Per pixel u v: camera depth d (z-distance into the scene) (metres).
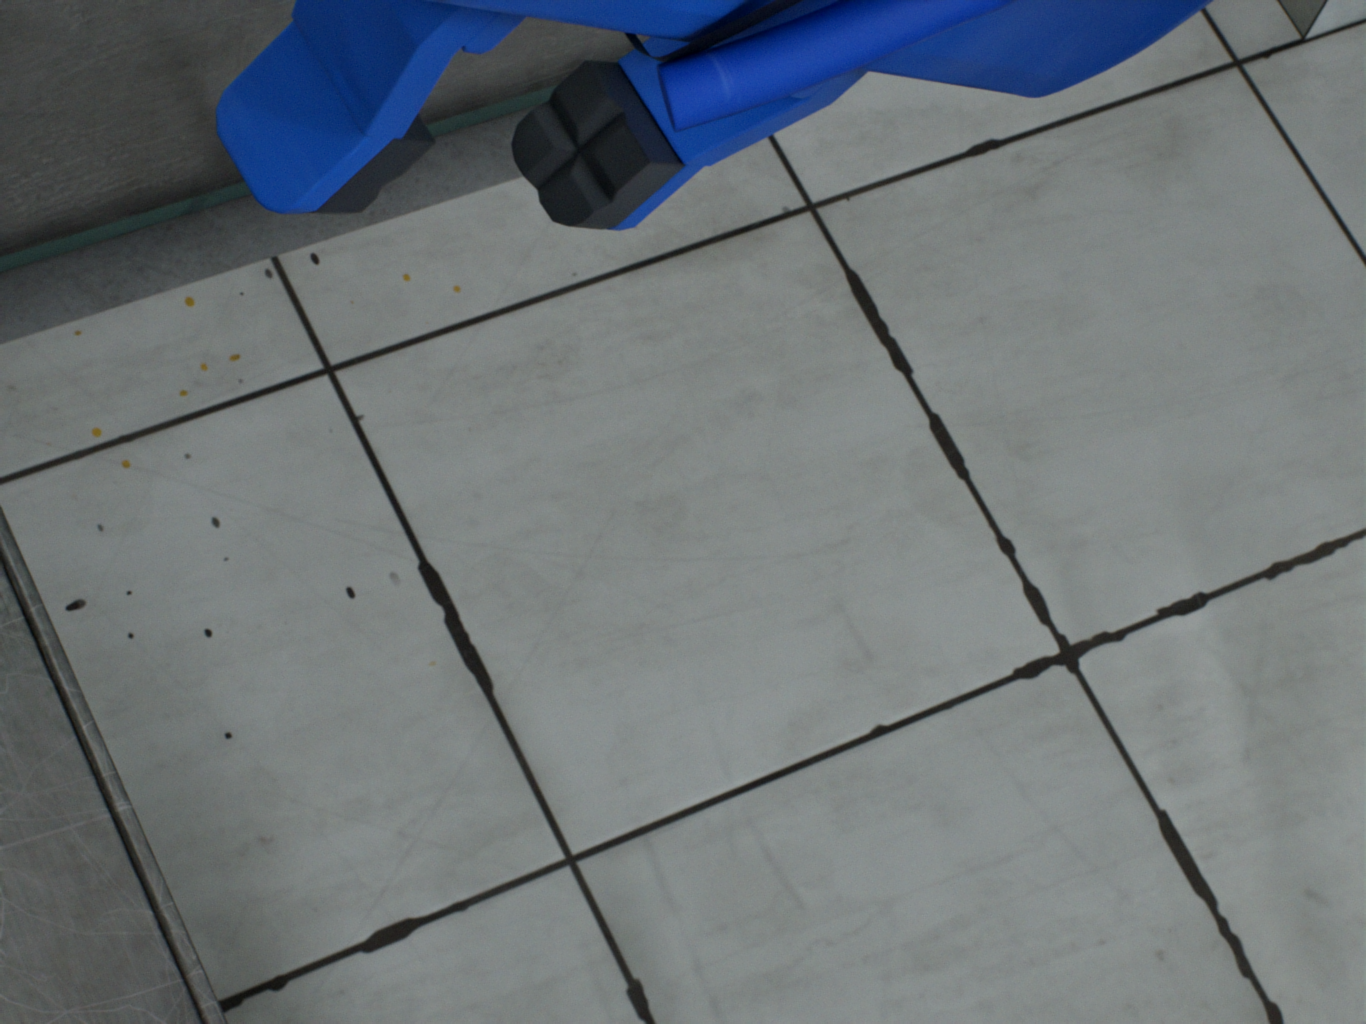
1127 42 0.450
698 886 1.541
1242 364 1.751
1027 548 1.668
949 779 1.595
